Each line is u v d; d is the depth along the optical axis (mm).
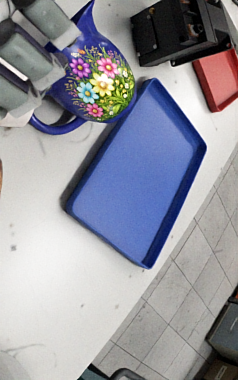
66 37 129
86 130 408
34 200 361
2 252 333
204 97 582
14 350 333
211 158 593
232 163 2126
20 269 347
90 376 574
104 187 423
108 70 309
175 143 517
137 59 467
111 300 435
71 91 312
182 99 536
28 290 352
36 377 350
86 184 383
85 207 404
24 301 348
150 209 479
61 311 381
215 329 1990
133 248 457
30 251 356
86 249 408
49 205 374
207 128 585
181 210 532
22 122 287
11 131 341
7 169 338
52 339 370
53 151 377
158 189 491
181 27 360
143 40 444
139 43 453
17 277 344
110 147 430
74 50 287
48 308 369
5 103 141
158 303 1640
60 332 378
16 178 346
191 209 551
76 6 392
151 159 481
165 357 1699
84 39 291
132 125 456
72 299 392
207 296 1955
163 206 498
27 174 355
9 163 340
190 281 1821
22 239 350
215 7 380
